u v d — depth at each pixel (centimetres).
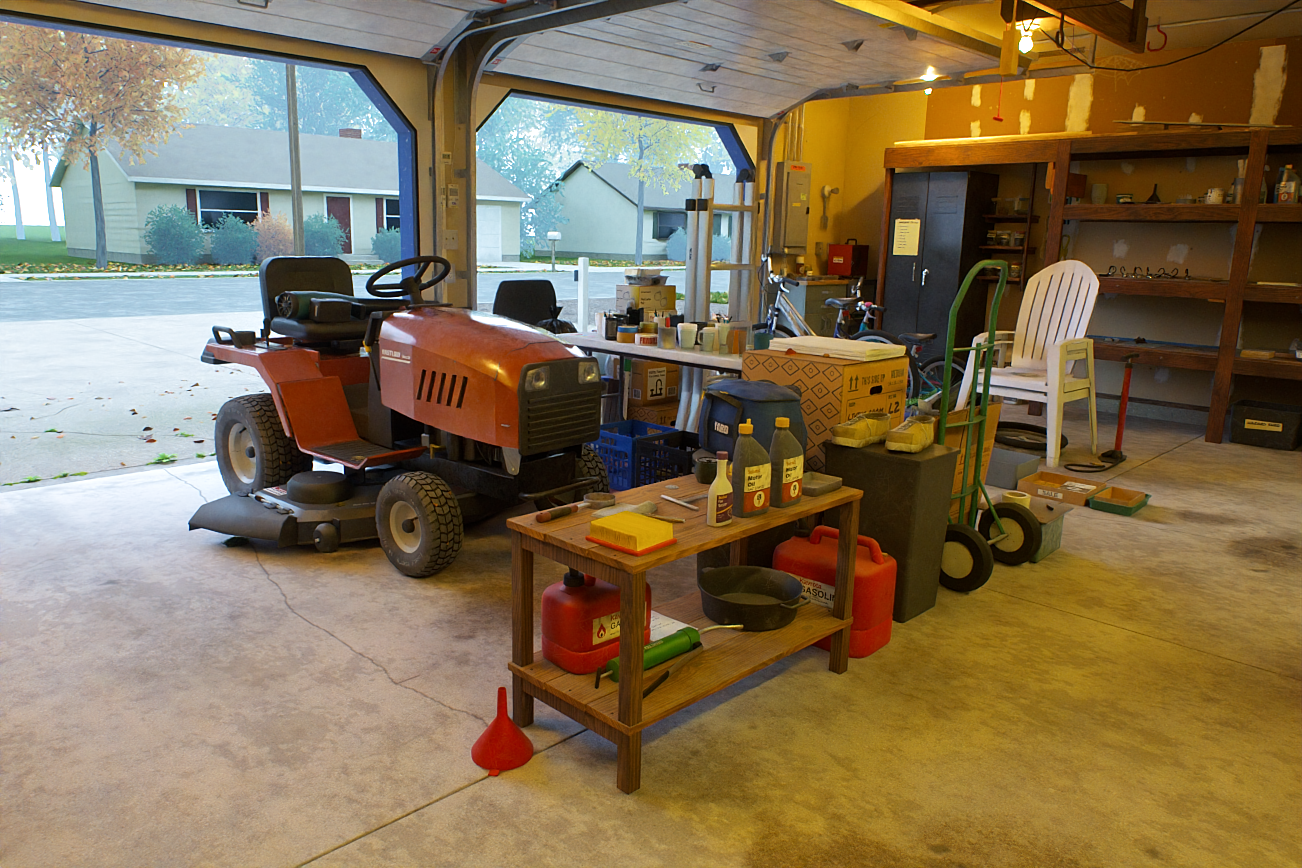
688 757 223.2
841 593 263.0
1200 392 654.9
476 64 527.3
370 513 360.8
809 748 228.4
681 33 513.1
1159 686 264.7
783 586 274.7
